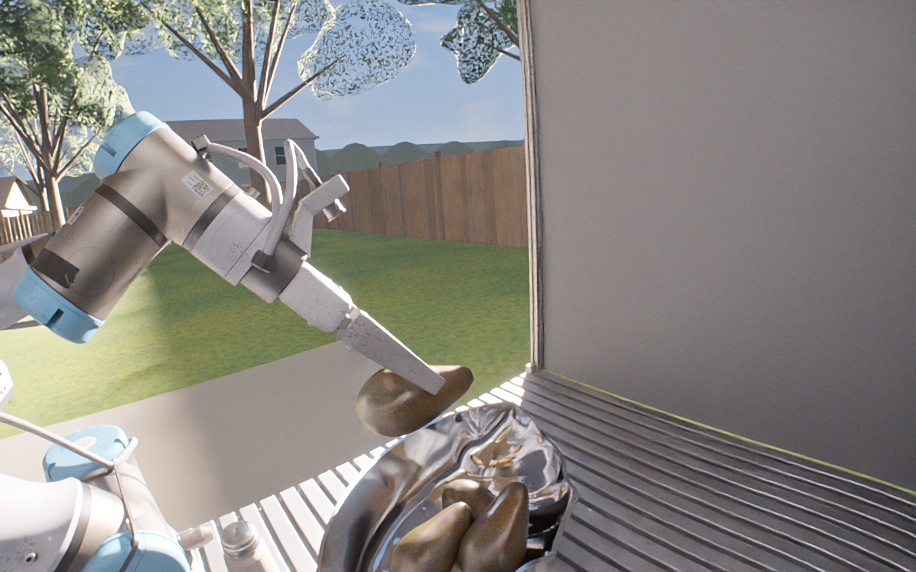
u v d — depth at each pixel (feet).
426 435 1.799
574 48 2.238
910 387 1.247
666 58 1.848
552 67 2.383
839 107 1.310
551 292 2.733
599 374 2.534
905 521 1.164
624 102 2.080
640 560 1.274
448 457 1.860
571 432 2.160
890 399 1.302
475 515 1.384
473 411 1.918
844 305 1.420
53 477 0.920
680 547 1.292
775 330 1.677
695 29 1.699
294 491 1.794
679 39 1.772
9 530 0.608
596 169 2.301
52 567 0.624
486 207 25.299
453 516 1.310
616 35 2.022
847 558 1.072
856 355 1.396
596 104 2.213
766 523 1.294
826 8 1.256
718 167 1.773
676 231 2.000
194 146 0.929
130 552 0.724
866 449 1.382
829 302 1.470
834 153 1.363
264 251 0.903
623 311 2.329
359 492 1.456
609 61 2.091
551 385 2.669
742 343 1.812
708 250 1.885
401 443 1.693
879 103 1.198
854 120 1.277
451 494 1.469
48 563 0.623
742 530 1.295
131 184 0.768
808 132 1.428
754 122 1.599
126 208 0.758
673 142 1.921
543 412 2.358
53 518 0.669
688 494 1.553
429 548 1.196
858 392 1.398
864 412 1.382
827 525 1.206
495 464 1.806
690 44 1.738
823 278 1.479
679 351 2.089
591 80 2.203
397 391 1.127
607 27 2.050
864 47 1.195
